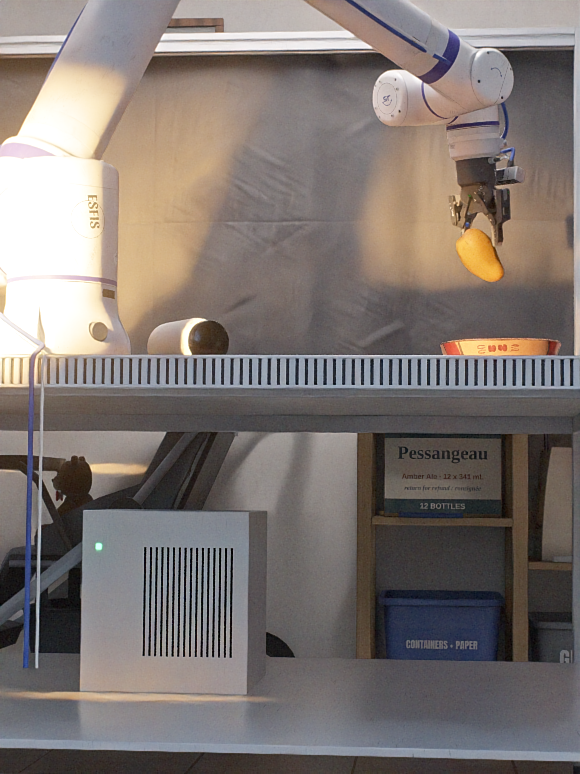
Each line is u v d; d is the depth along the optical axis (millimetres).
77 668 3179
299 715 2529
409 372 2171
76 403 3109
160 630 2802
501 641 4216
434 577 4241
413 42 2738
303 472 4287
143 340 3579
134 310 3584
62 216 2290
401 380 2171
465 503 3926
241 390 2227
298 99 3568
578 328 3433
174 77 3606
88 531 2826
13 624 4130
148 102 3608
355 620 4250
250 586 2829
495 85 2832
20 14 4434
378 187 3539
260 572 2990
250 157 3572
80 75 2536
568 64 3532
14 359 2217
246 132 3575
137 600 2810
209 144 3579
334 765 3467
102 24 2568
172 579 2807
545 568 3805
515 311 3495
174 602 2804
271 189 3568
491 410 3213
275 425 3470
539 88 3532
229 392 2228
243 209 3565
